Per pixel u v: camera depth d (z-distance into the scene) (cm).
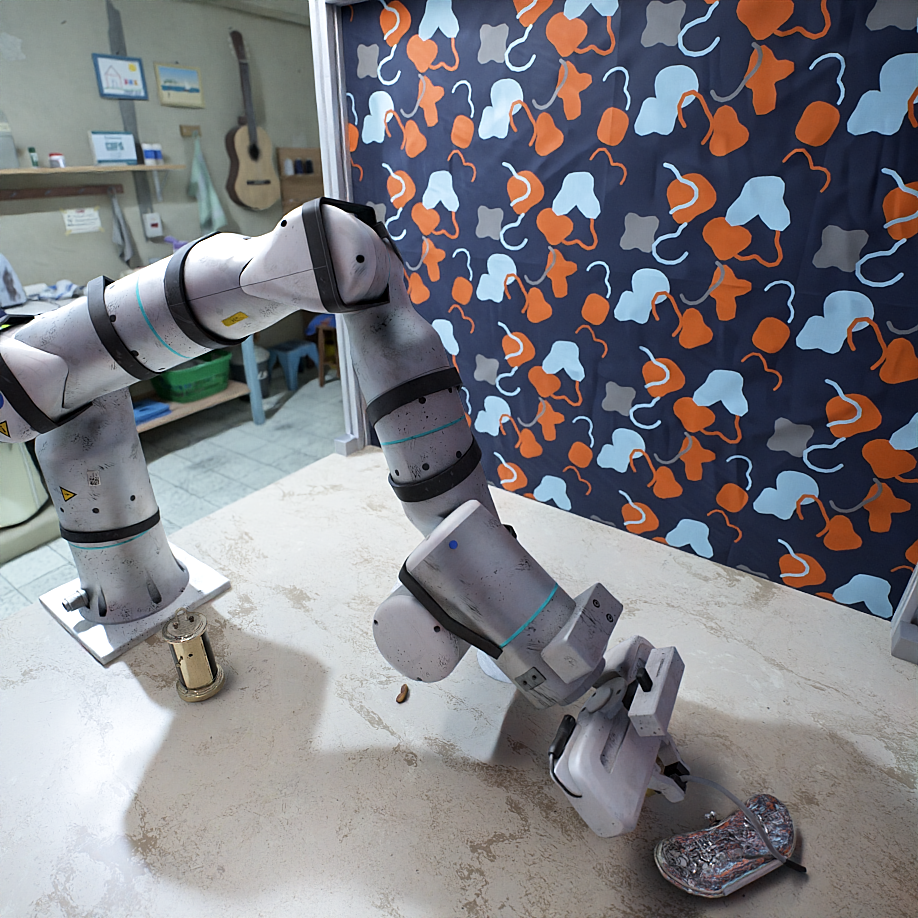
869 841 54.3
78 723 66.9
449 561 52.2
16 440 62.1
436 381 61.4
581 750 48.0
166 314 56.3
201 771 61.8
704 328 82.9
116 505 75.3
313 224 51.3
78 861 52.9
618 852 54.3
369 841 55.4
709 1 68.0
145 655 76.9
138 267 299.4
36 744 64.1
